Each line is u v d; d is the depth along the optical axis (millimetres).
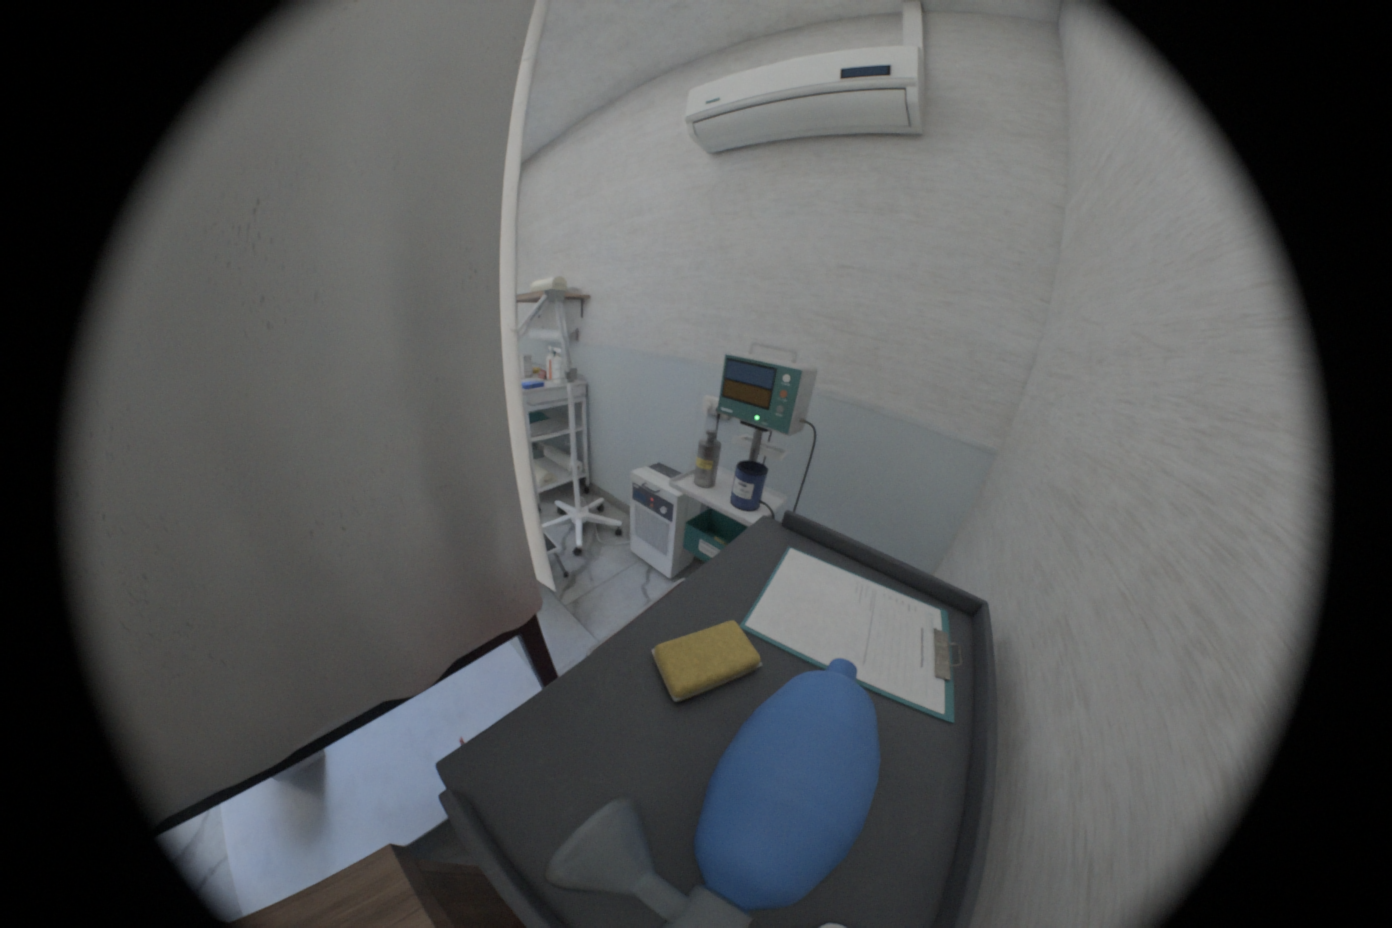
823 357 1096
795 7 418
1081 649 208
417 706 722
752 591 475
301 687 185
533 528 454
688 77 864
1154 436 169
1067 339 440
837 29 460
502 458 330
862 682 339
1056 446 437
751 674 350
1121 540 202
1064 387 439
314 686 200
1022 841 123
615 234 1494
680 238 1272
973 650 376
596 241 1599
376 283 170
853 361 1031
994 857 136
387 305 188
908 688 326
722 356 1370
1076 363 393
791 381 840
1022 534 487
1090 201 266
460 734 697
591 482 2453
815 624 421
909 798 211
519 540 392
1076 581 268
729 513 912
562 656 1242
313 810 310
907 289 825
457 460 293
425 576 300
